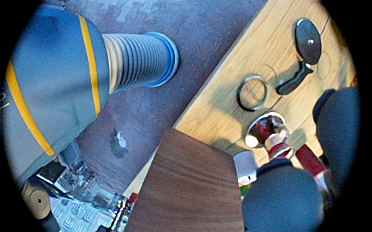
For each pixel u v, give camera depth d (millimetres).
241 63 146
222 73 161
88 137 2176
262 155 243
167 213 93
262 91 160
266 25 98
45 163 119
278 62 125
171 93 1201
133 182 510
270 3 71
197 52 929
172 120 1389
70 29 123
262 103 167
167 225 79
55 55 111
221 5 617
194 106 201
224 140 232
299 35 78
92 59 216
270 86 152
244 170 195
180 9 706
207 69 1002
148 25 827
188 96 1187
